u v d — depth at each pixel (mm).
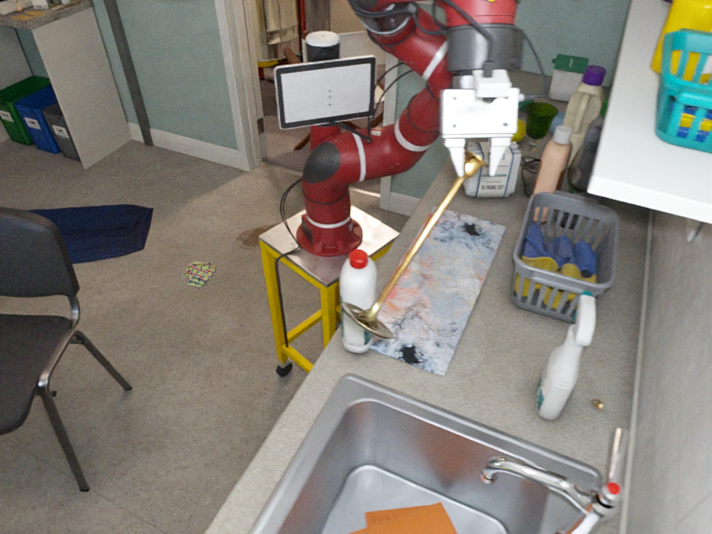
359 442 1087
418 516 1031
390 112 2554
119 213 2903
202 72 2929
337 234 1562
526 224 1182
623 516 836
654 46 884
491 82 577
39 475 1801
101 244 2704
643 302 1191
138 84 3199
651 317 1094
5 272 1686
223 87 2931
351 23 4431
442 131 681
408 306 1176
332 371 1050
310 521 967
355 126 3490
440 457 1020
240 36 2739
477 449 953
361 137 1315
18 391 1492
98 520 1692
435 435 983
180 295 2454
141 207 2944
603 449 926
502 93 581
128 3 2847
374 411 1022
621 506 850
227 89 2928
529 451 921
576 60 1943
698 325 793
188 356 2192
